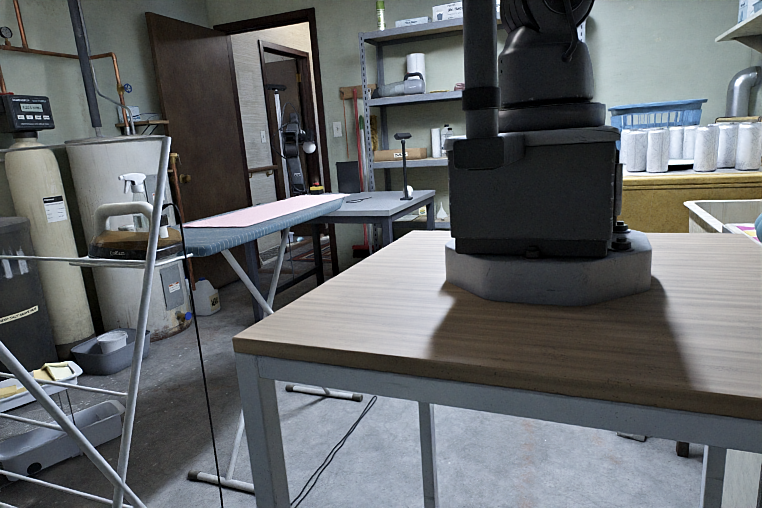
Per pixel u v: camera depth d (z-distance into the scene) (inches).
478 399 15.58
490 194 20.42
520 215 20.16
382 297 22.43
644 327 17.25
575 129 18.67
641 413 13.76
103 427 77.17
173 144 137.48
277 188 196.85
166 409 86.59
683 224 63.58
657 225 64.69
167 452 74.19
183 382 96.25
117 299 114.44
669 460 64.97
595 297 19.71
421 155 134.79
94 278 116.57
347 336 18.26
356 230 157.99
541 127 20.40
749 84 105.95
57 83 114.35
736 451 36.82
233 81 164.13
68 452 74.03
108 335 108.47
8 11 104.39
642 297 20.17
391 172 149.05
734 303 18.87
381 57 141.31
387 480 64.81
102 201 109.19
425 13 134.65
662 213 64.15
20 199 98.37
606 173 18.58
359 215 101.23
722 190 61.17
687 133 76.13
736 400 12.71
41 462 71.63
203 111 148.79
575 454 67.38
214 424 80.82
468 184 20.67
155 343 116.95
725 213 58.07
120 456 30.90
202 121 148.43
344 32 144.06
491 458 67.73
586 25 121.64
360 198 120.93
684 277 22.31
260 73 185.89
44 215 100.00
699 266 23.79
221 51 156.28
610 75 122.32
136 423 82.78
